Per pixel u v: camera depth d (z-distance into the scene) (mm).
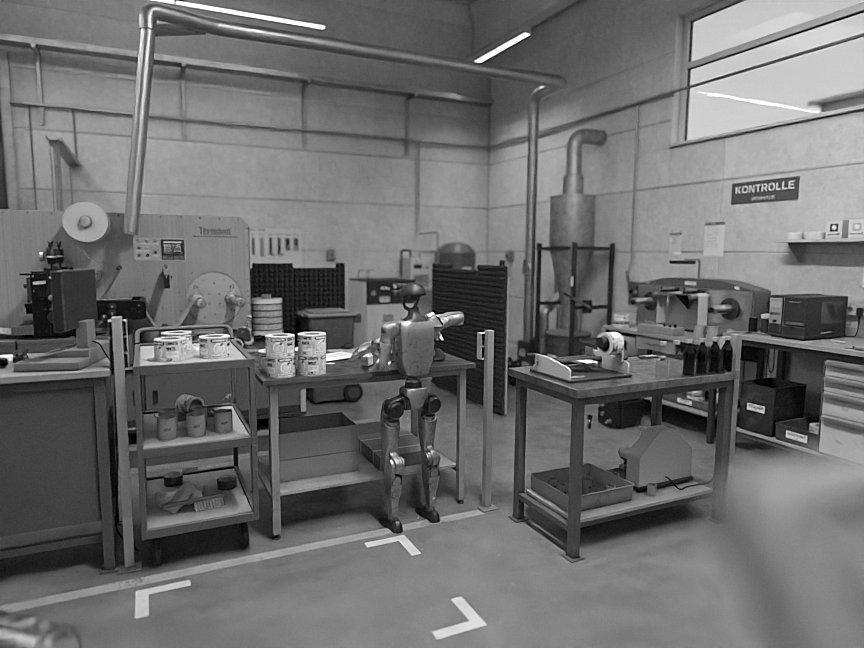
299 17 6391
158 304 5093
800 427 4425
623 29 6260
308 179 7685
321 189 7770
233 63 7160
